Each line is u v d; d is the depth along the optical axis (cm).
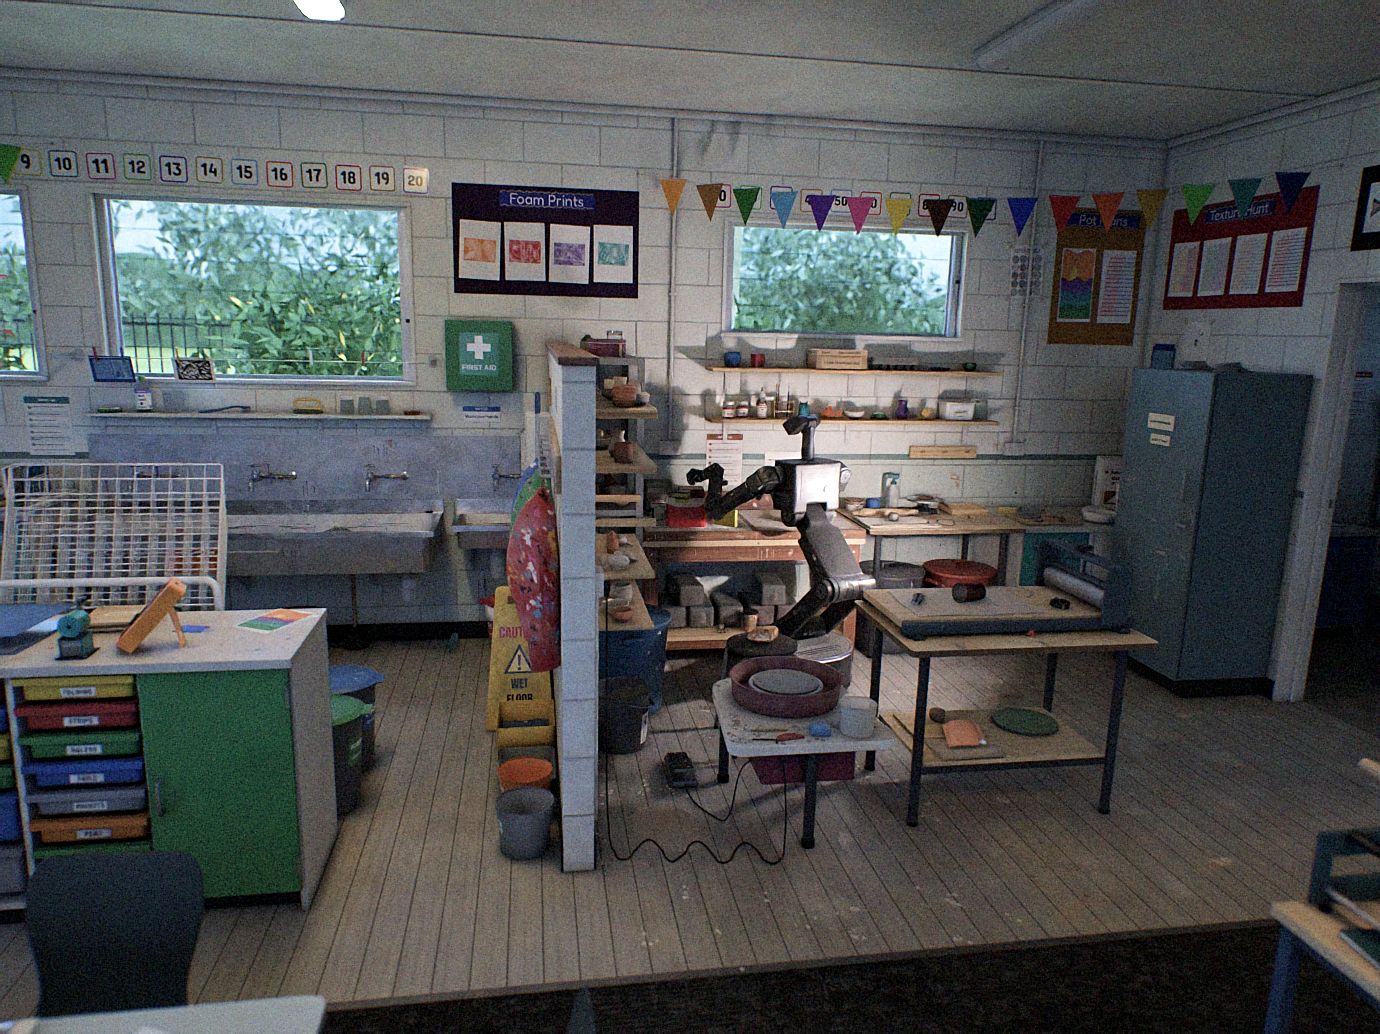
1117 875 316.2
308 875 287.9
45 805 269.0
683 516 493.9
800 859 321.1
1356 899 181.6
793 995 255.3
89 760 268.6
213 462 497.7
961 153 529.9
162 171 466.6
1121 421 579.1
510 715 413.6
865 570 529.4
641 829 337.8
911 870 316.2
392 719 426.2
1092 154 542.4
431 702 446.3
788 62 406.3
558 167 496.5
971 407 544.1
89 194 462.8
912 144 524.4
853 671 500.8
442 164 487.0
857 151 520.2
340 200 481.8
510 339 494.2
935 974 265.0
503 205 495.6
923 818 350.4
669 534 484.2
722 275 521.7
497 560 509.8
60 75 448.9
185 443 493.5
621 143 499.2
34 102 451.9
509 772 350.9
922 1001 254.2
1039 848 331.7
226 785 273.5
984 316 551.3
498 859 316.7
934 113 493.2
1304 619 464.2
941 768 343.6
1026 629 343.0
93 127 458.0
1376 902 183.2
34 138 454.9
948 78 425.4
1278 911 180.6
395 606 528.8
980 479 571.5
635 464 373.5
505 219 497.2
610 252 509.2
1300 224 454.6
